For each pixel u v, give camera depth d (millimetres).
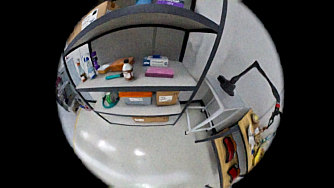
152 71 429
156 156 643
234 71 649
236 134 500
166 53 655
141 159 556
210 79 607
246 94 475
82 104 721
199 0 181
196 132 1000
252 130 184
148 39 510
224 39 530
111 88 314
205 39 560
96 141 432
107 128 724
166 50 630
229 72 742
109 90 320
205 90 1255
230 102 404
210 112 1167
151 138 847
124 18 158
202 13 318
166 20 285
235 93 525
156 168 487
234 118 621
